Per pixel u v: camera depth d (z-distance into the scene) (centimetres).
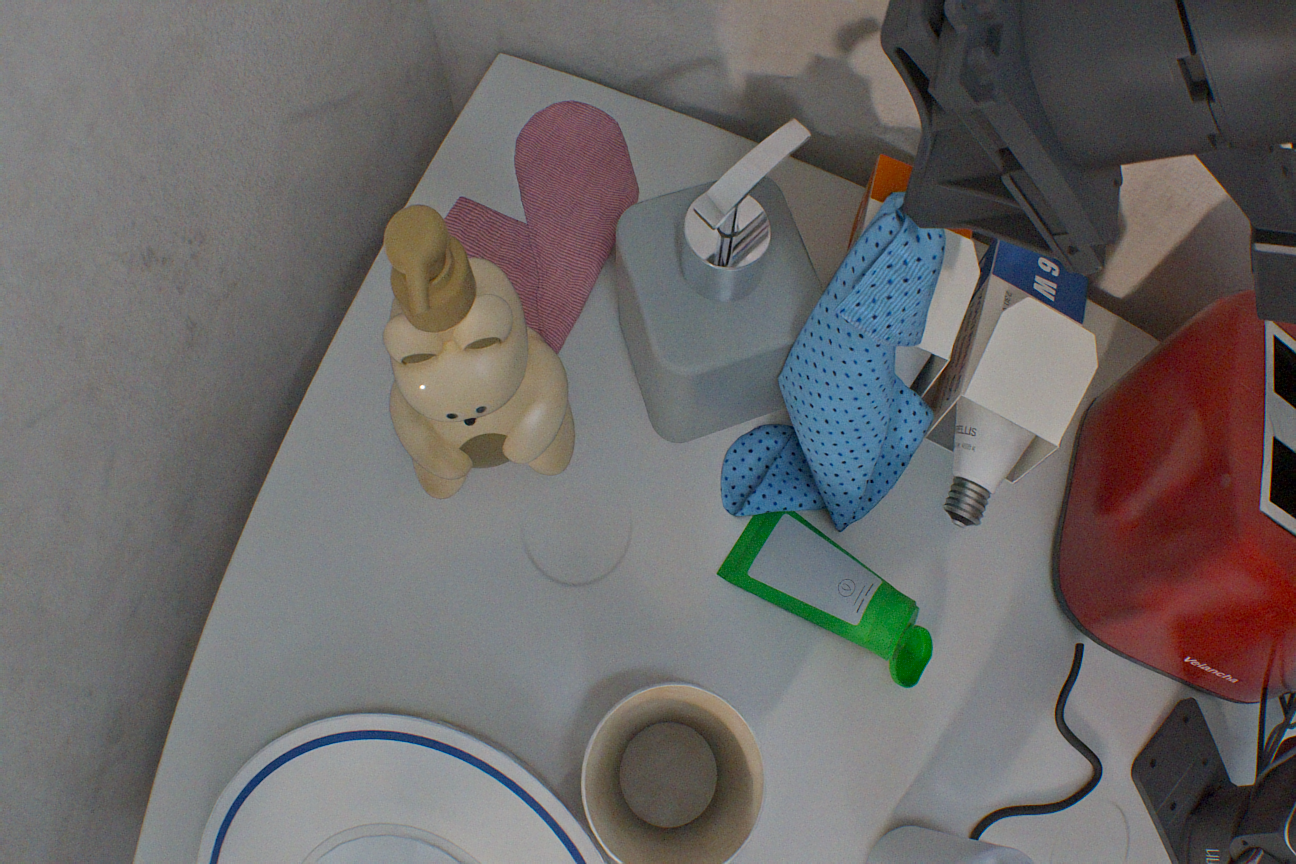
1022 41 19.1
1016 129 19.3
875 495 47.2
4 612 32.6
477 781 38.7
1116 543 38.8
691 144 56.1
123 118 33.2
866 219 46.5
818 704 44.5
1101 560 40.4
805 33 48.3
